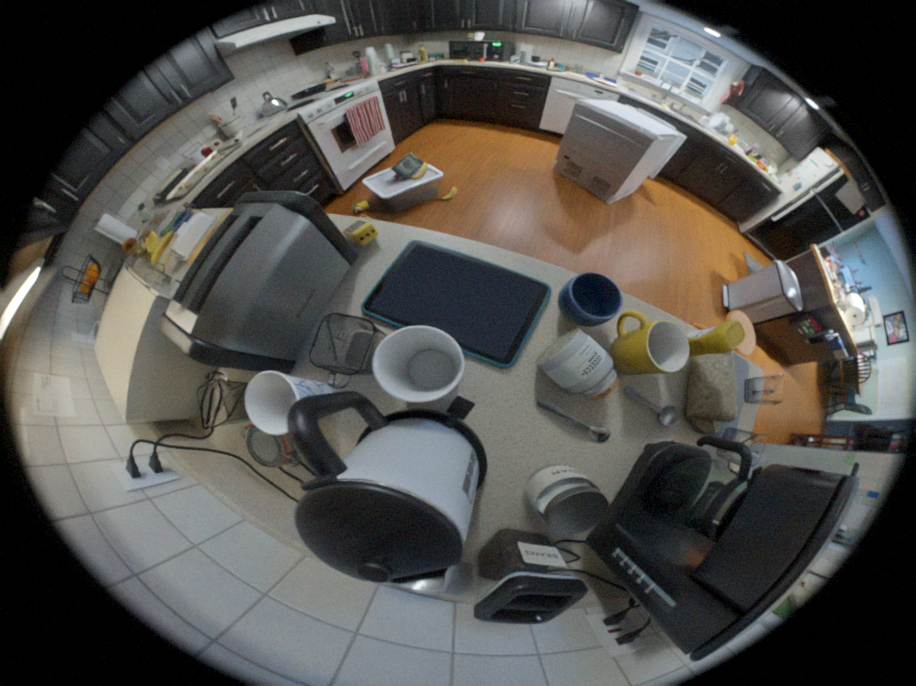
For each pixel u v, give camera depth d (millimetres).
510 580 160
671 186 1618
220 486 229
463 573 250
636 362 289
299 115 653
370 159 1430
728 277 1397
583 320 307
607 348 357
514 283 367
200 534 122
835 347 544
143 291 193
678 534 198
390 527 112
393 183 1298
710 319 1316
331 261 321
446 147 1651
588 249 1408
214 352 189
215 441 324
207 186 575
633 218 1481
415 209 1475
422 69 925
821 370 1182
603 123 859
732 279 1395
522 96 1234
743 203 1194
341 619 99
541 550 228
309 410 157
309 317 334
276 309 262
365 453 180
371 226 357
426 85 1155
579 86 906
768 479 91
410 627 115
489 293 364
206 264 190
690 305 1336
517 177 1549
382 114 1060
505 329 353
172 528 95
